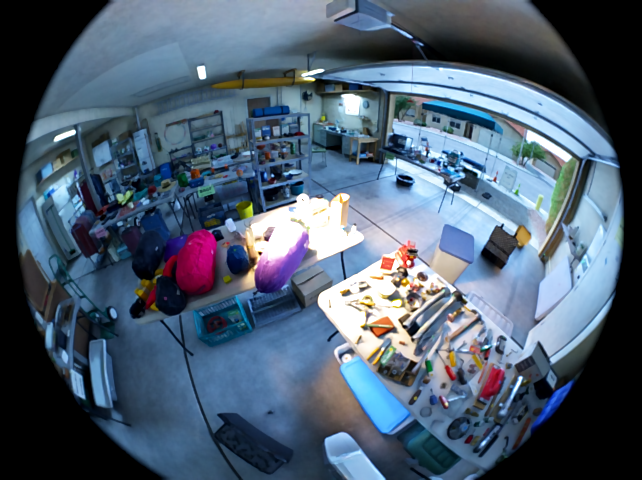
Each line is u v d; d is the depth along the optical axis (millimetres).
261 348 1300
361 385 939
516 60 614
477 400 339
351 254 2265
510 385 301
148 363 871
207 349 1202
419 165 3078
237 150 3334
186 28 784
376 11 648
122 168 3483
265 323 1476
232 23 1031
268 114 2281
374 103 4611
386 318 832
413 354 669
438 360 612
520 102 1003
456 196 3686
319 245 1330
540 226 2645
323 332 1457
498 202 3592
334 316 882
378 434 655
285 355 1266
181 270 832
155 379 770
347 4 579
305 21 1259
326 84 5464
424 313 851
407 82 2589
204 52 1613
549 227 2216
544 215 3137
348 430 718
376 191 3700
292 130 2811
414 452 315
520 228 2247
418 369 585
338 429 731
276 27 1357
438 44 1292
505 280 1658
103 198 1944
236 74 3709
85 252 1326
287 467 409
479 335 655
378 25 774
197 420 608
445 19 683
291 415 830
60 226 1049
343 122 6064
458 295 843
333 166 4906
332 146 6908
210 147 5188
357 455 286
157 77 1785
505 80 719
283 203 3140
